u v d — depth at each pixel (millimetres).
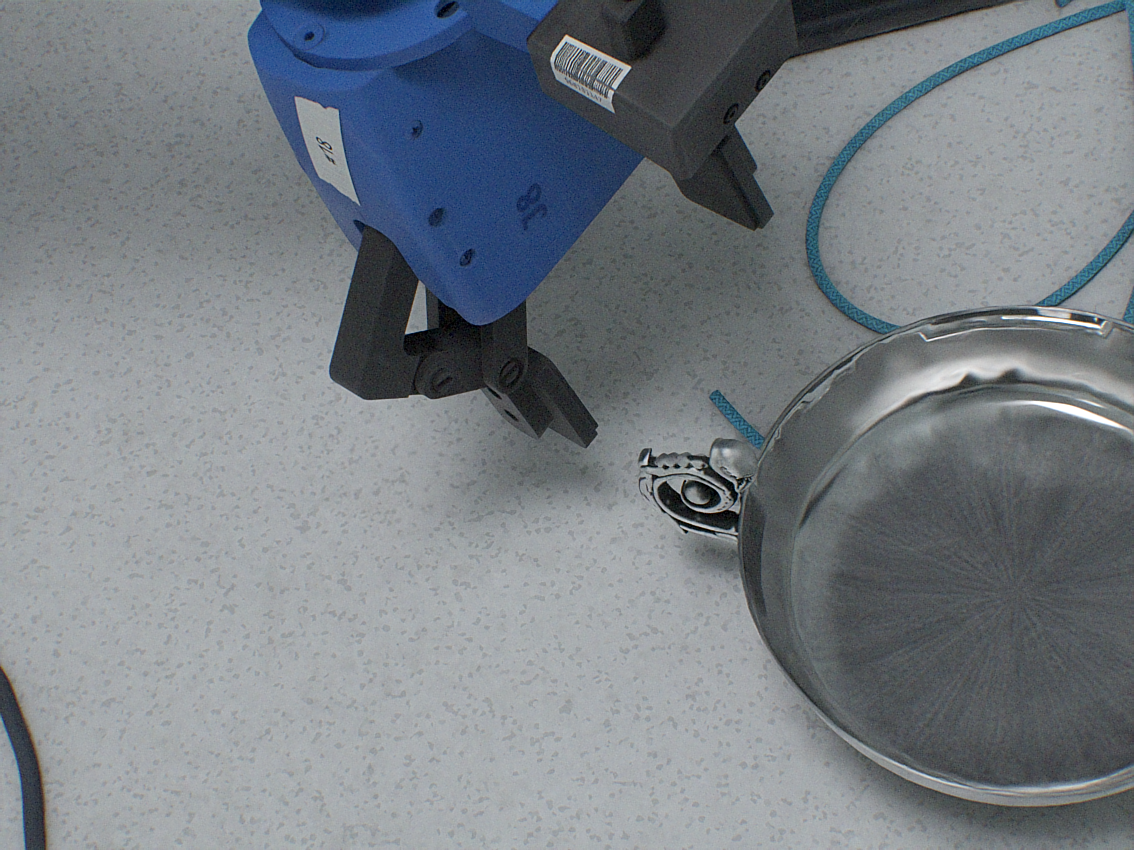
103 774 768
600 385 824
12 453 831
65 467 826
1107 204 842
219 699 778
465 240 667
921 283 833
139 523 813
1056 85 870
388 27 623
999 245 838
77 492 821
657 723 760
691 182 768
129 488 820
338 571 797
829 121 871
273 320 849
